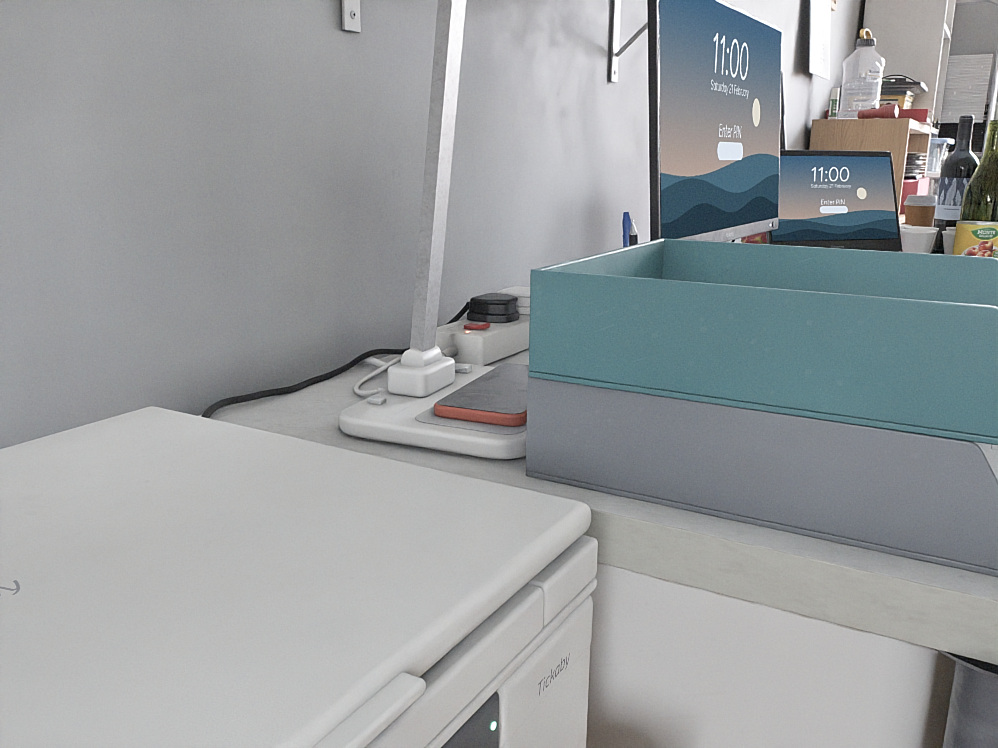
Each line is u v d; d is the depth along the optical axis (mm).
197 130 703
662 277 762
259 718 249
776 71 1388
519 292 973
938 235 1971
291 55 782
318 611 307
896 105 2631
